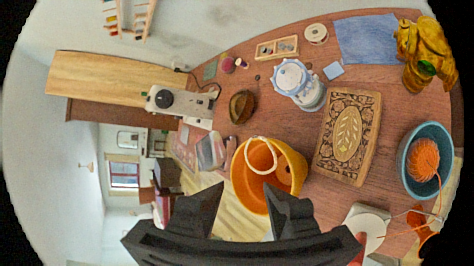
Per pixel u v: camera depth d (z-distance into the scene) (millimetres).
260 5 286
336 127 181
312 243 52
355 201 171
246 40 479
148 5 261
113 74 664
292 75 194
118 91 711
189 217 79
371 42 151
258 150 279
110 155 3278
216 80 620
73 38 299
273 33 374
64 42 285
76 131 1536
